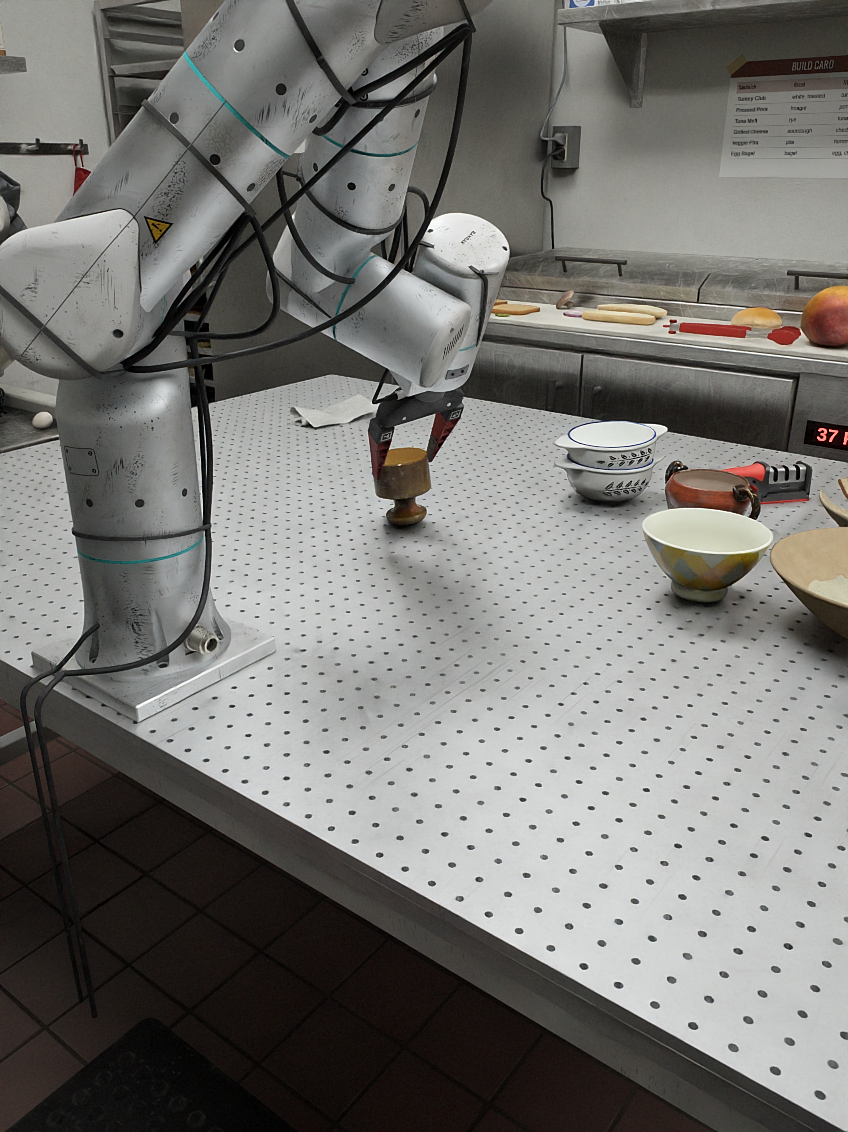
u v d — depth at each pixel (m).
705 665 0.985
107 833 1.909
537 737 0.862
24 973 1.578
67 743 2.204
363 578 1.193
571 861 0.709
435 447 1.325
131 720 0.889
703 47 2.501
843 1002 0.589
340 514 1.411
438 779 0.803
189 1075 1.394
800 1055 0.554
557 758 0.831
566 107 2.781
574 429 1.473
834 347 1.888
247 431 1.850
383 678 0.961
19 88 2.800
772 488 1.453
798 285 2.118
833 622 0.998
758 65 2.434
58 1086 1.384
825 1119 0.517
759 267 2.351
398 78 0.789
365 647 1.023
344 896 0.758
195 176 0.701
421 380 0.989
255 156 0.707
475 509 1.431
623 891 0.679
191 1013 1.505
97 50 2.964
